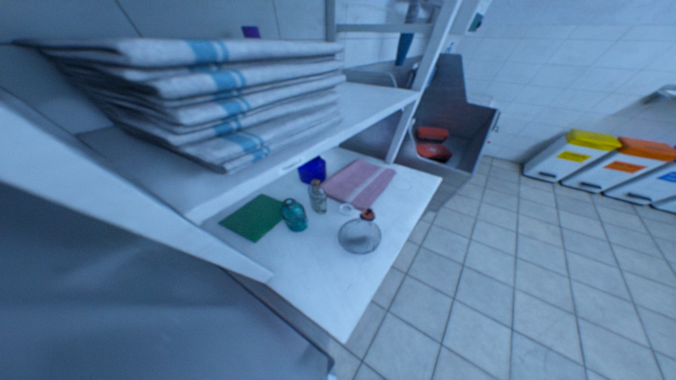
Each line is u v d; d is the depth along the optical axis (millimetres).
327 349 393
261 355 176
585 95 1646
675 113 1475
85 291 108
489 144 2341
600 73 1520
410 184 714
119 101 179
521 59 1685
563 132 1899
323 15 516
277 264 461
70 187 102
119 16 267
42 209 162
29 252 108
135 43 105
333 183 674
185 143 165
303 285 424
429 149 1360
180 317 147
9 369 58
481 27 1668
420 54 1208
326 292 413
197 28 336
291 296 406
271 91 192
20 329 70
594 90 1600
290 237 522
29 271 96
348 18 589
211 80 138
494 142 2295
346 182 689
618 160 1594
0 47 217
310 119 255
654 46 1318
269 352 194
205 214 184
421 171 848
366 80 673
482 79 1923
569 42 1488
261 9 395
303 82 220
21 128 81
